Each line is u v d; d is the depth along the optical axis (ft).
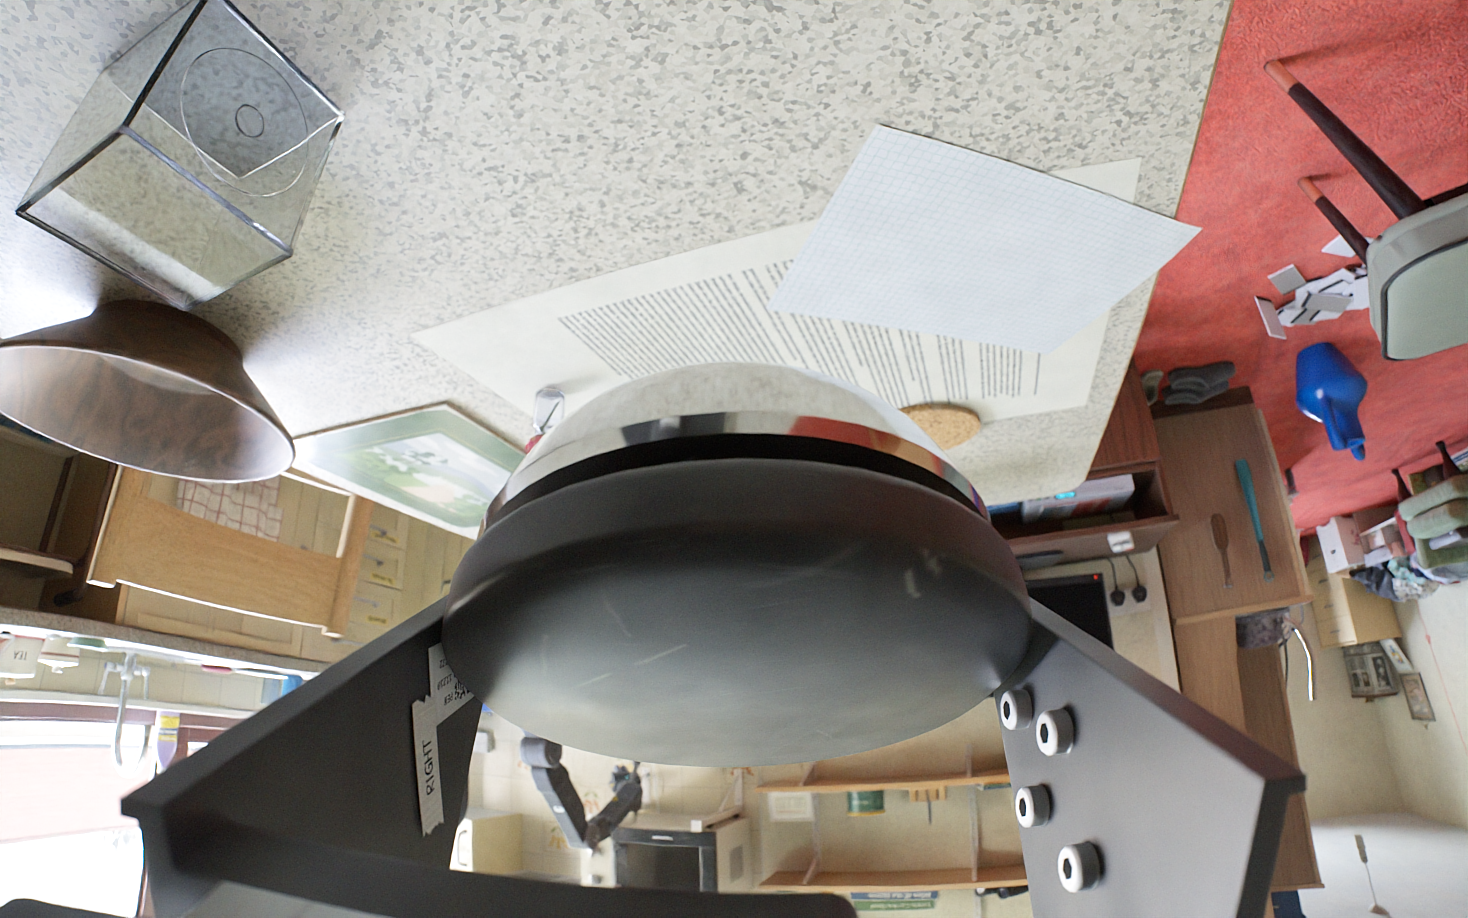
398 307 1.264
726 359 1.511
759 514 0.220
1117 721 0.226
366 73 0.756
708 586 0.227
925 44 0.765
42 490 5.029
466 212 1.032
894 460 0.267
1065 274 1.213
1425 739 12.779
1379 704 14.490
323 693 0.209
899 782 6.390
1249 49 3.027
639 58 0.785
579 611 0.241
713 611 0.241
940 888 5.831
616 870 6.401
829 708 0.327
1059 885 0.252
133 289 1.101
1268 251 4.721
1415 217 2.460
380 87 0.781
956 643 0.270
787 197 1.038
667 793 7.759
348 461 1.968
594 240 1.120
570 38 0.749
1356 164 2.737
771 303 1.308
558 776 5.569
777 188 1.019
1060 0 0.685
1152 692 0.212
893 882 6.126
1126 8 0.683
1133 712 0.216
